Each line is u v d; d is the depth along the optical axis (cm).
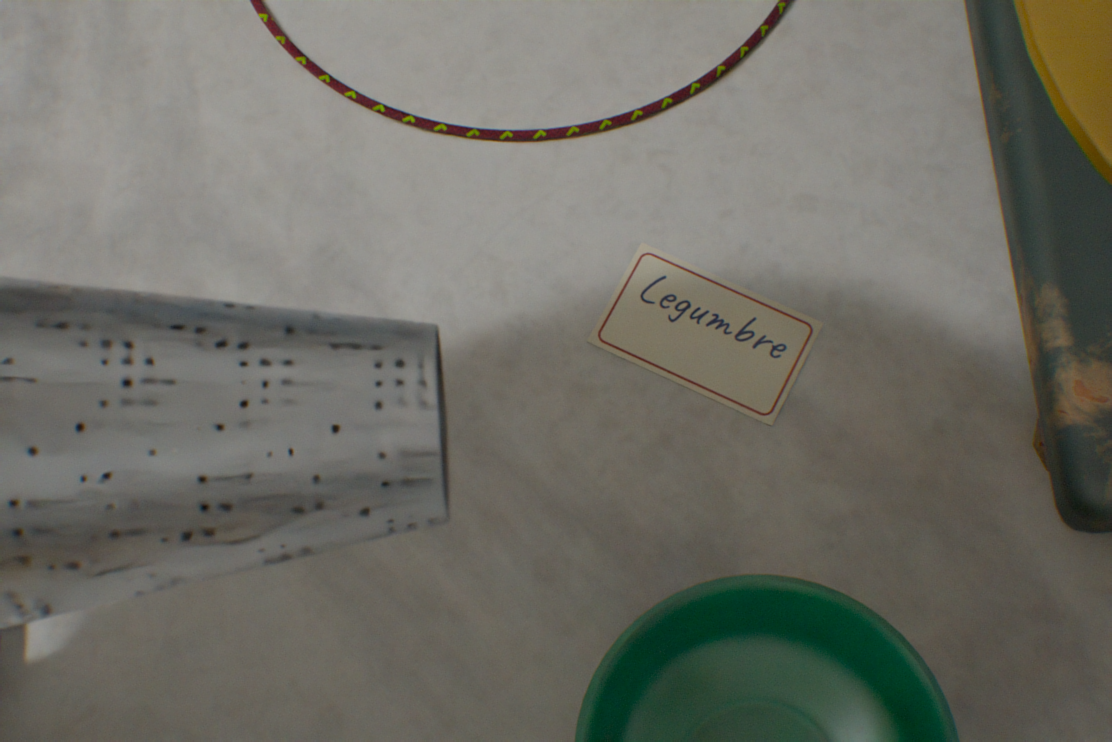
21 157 51.9
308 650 46.2
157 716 45.6
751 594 43.6
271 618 46.5
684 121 52.1
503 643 46.2
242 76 52.9
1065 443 44.7
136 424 25.9
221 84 52.8
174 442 26.0
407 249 50.6
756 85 52.5
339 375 26.6
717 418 48.5
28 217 51.2
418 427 26.6
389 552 47.2
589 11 53.6
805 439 48.2
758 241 50.6
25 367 25.9
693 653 44.7
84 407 25.8
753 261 50.3
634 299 49.8
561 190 51.3
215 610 46.6
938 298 49.8
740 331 49.4
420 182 51.4
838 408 48.6
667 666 44.5
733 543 47.1
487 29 53.4
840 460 48.0
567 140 51.9
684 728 44.3
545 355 49.3
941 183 51.2
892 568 46.8
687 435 48.3
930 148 51.6
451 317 49.8
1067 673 45.7
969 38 53.1
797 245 50.5
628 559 47.0
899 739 43.7
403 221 51.0
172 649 46.2
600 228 50.8
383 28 53.5
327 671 45.9
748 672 44.7
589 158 51.7
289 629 46.4
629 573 46.8
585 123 51.8
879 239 50.5
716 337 49.3
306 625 46.4
